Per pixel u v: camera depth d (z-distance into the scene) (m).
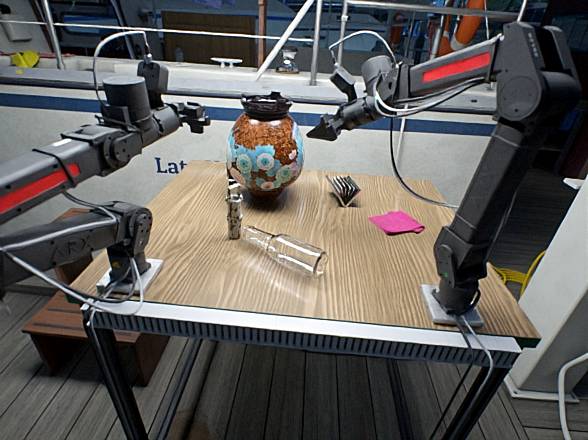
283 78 1.475
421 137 1.518
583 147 3.712
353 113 0.708
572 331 1.251
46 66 1.513
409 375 1.506
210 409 1.316
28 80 1.393
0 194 0.355
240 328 0.555
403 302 0.618
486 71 0.450
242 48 3.852
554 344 1.292
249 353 1.555
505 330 0.572
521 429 1.319
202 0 1.465
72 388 1.349
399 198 1.009
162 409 1.303
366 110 0.702
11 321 1.617
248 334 0.561
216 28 3.765
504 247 2.502
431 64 0.534
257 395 1.380
